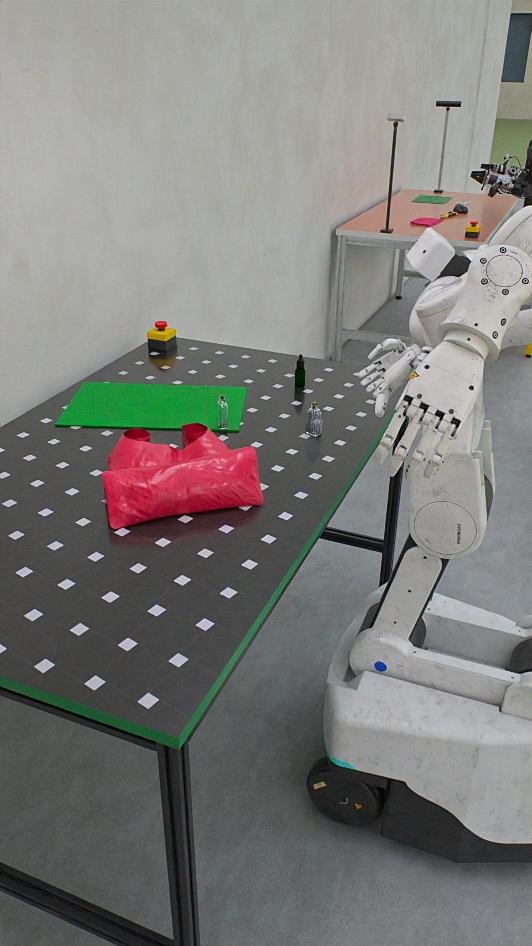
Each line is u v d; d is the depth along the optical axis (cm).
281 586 134.5
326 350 459.4
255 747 202.8
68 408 197.5
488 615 193.8
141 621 123.9
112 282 234.7
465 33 659.8
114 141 221.6
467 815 163.7
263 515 153.1
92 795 189.1
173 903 124.9
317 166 382.9
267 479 166.2
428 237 135.0
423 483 149.8
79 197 211.7
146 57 228.3
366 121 444.4
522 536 294.6
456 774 161.7
